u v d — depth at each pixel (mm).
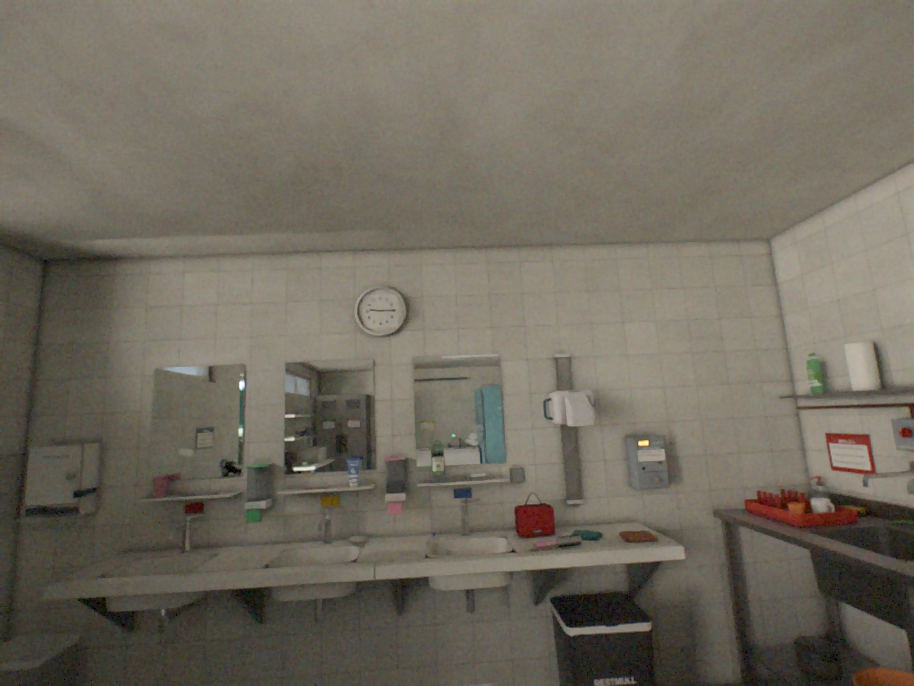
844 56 1365
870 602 1746
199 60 1268
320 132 1611
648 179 2055
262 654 2367
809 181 2142
